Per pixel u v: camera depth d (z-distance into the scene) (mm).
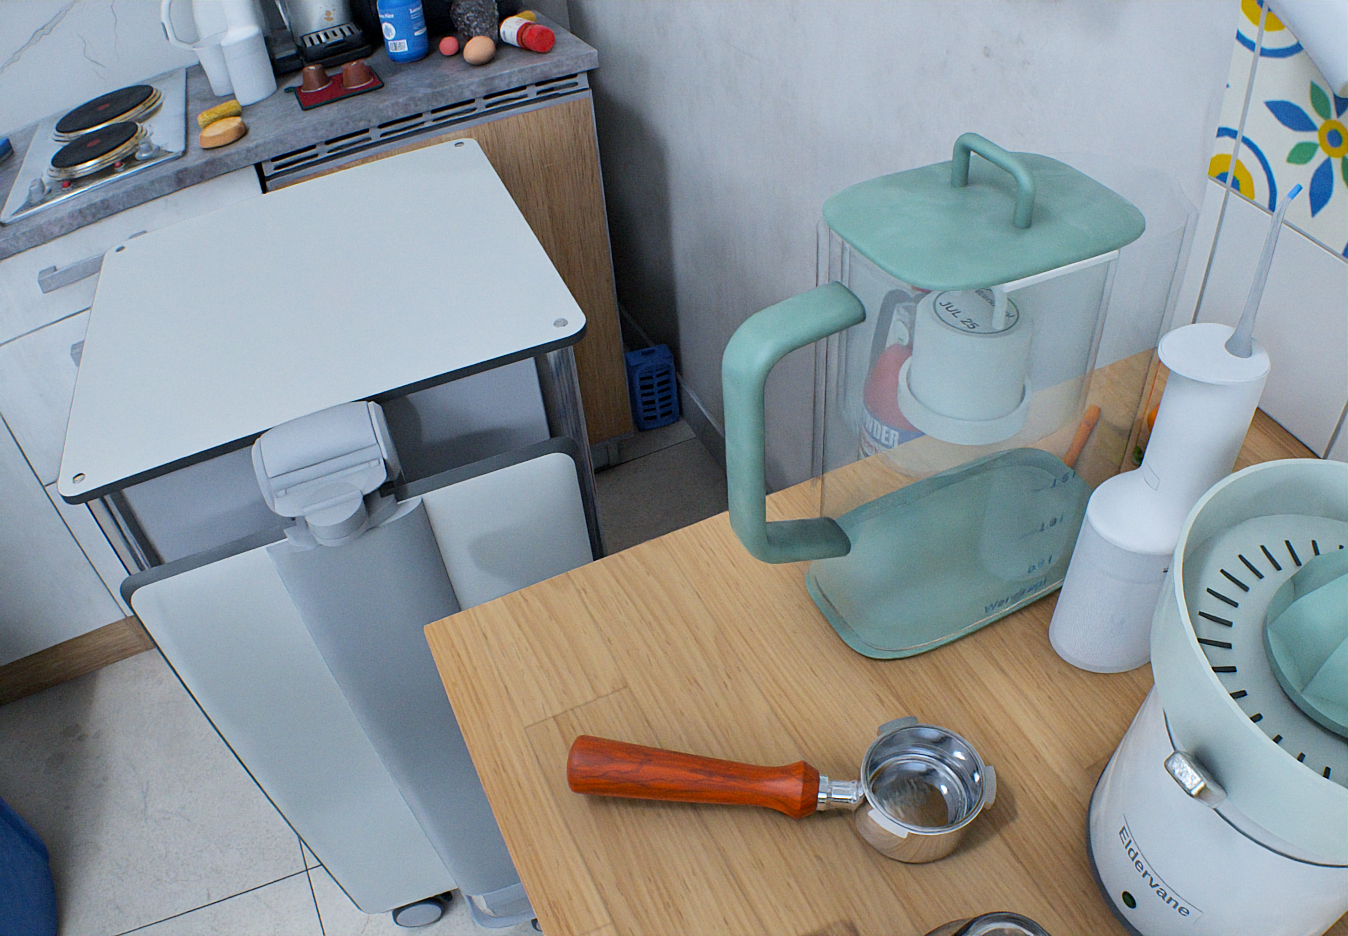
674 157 1598
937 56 884
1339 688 295
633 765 462
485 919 1066
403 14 1296
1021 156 444
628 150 1791
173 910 1289
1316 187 547
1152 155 689
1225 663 329
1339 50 409
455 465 794
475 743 514
